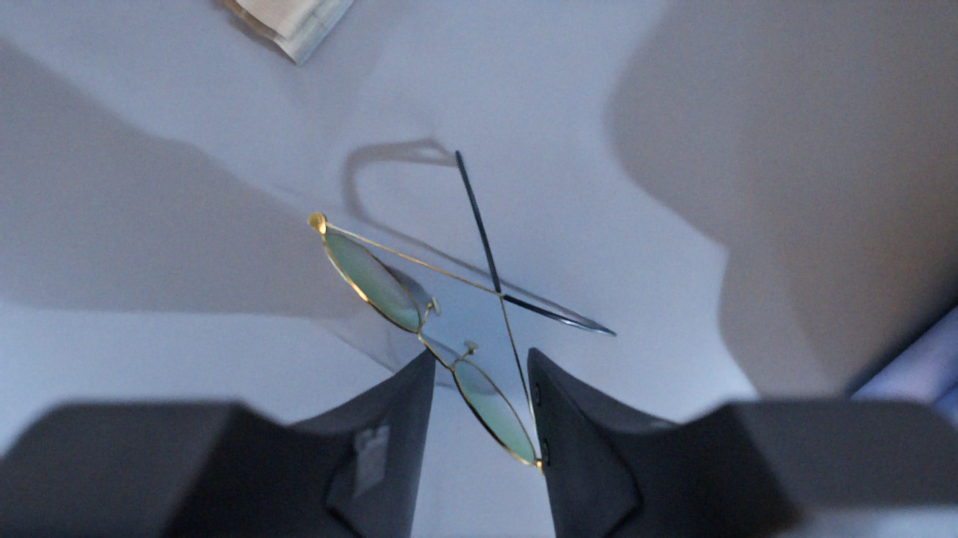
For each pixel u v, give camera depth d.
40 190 0.156
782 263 0.172
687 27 0.159
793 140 0.166
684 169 0.166
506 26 0.156
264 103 0.156
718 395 0.179
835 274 0.174
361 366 0.170
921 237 0.173
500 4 0.155
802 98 0.164
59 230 0.158
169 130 0.156
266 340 0.167
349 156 0.160
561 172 0.164
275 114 0.156
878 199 0.171
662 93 0.162
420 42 0.155
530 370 0.140
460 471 0.178
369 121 0.158
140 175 0.157
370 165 0.160
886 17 0.162
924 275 0.176
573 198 0.165
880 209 0.171
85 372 0.166
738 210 0.169
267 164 0.159
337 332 0.168
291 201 0.161
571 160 0.163
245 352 0.167
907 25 0.162
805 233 0.171
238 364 0.168
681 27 0.159
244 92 0.155
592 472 0.072
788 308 0.175
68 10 0.149
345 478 0.058
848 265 0.174
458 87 0.158
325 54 0.155
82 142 0.155
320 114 0.157
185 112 0.155
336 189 0.161
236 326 0.166
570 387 0.096
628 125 0.163
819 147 0.167
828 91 0.164
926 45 0.164
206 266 0.162
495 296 0.169
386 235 0.164
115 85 0.153
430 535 0.181
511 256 0.167
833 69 0.163
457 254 0.166
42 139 0.154
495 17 0.155
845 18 0.161
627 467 0.058
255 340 0.167
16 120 0.153
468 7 0.155
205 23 0.151
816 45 0.162
